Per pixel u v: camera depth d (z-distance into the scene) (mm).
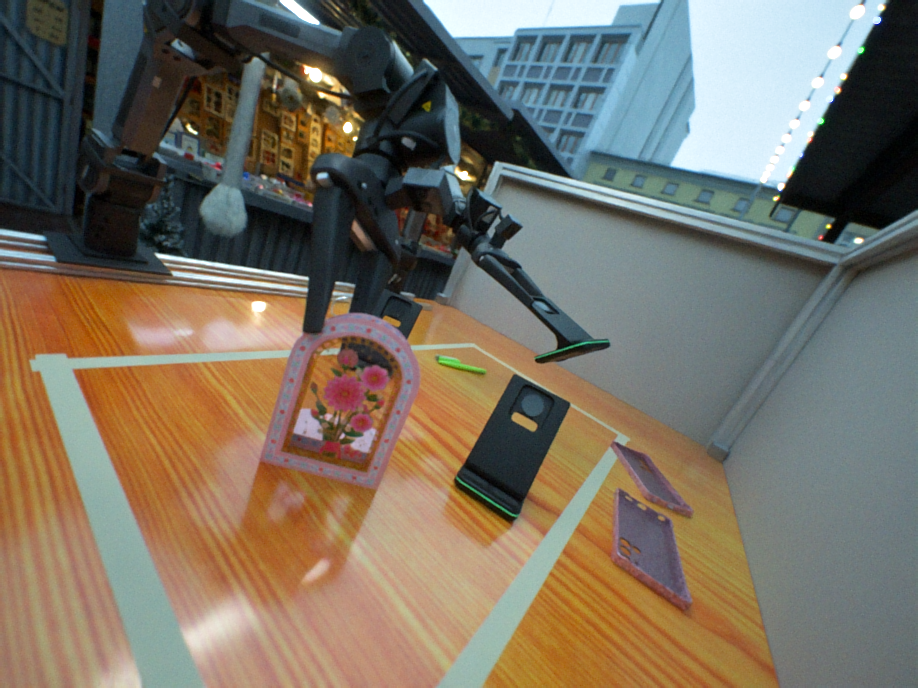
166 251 1984
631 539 456
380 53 362
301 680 206
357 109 392
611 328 1147
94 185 520
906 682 238
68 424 299
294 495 322
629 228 1115
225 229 1600
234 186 1572
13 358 342
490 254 686
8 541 213
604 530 454
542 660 271
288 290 806
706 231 991
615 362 1141
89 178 520
